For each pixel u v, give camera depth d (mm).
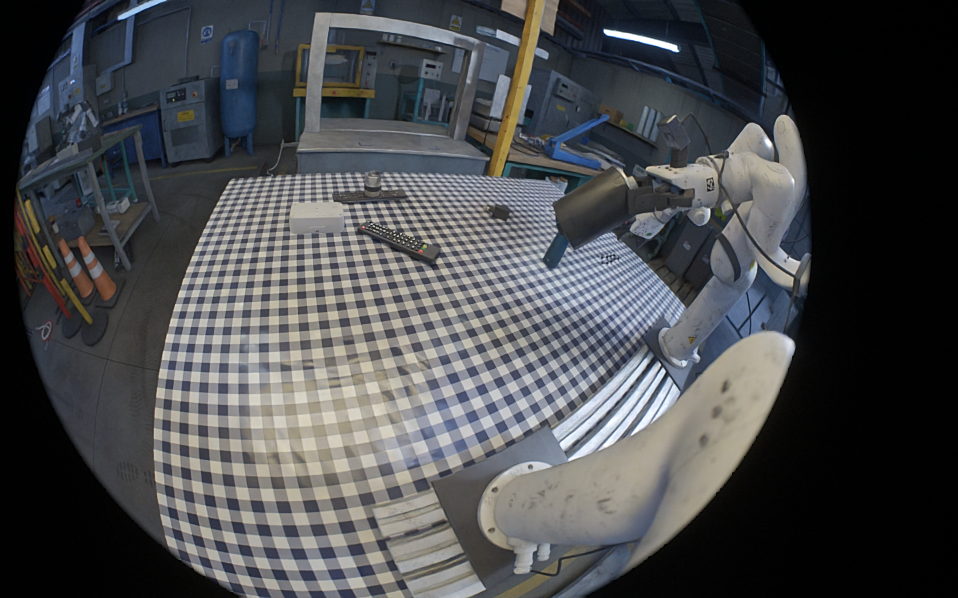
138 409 469
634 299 568
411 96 2903
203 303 362
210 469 154
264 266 476
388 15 2614
